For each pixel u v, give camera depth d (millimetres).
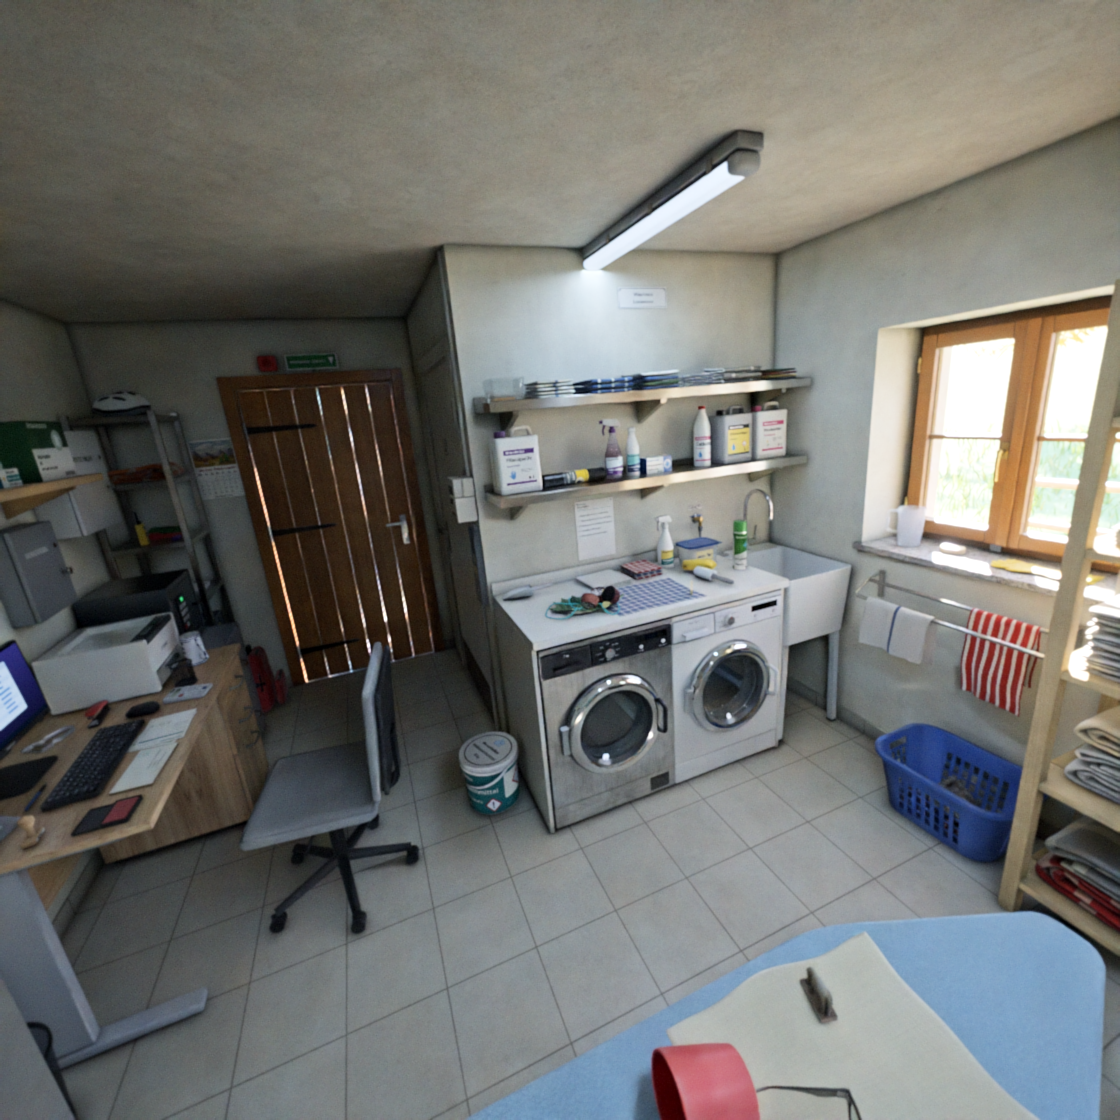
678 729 2321
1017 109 1376
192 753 2225
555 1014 1535
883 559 2380
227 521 3282
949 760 2191
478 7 877
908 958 790
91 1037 1519
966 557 2143
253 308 2828
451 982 1647
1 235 1619
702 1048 630
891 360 2279
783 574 2939
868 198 1947
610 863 2025
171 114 1093
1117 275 1521
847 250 2279
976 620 1964
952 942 807
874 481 2408
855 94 1239
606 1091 667
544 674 1991
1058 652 1459
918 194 1950
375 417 3469
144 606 2455
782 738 2665
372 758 1741
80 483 2041
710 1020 733
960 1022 707
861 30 1016
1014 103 1344
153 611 2473
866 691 2594
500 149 1354
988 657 1948
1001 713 2027
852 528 2503
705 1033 718
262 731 3073
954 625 1982
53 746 1811
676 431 2640
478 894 1941
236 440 3190
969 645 2005
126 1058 1517
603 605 2126
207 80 999
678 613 2142
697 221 2039
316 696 3483
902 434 2408
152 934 1894
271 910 1948
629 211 1871
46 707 1803
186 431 3099
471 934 1794
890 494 2468
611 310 2370
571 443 2441
